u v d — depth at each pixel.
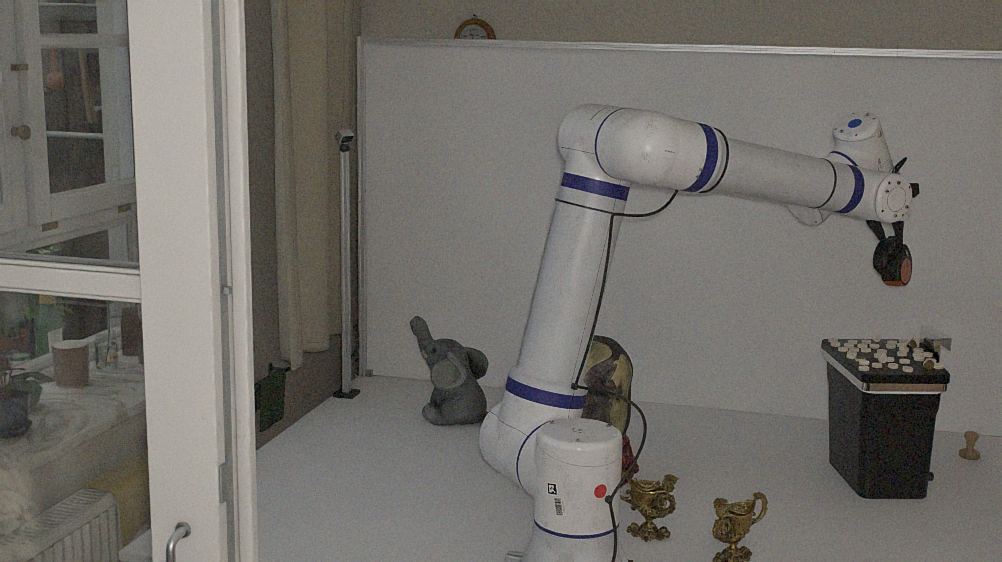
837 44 3.763
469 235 3.415
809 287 3.198
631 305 3.334
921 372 2.626
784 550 2.428
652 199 3.259
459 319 3.475
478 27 4.039
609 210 2.226
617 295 3.339
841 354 2.765
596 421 2.209
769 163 2.222
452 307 3.473
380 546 2.407
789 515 2.605
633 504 2.472
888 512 2.633
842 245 3.154
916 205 3.086
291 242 3.201
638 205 3.272
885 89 3.049
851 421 2.731
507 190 3.360
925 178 3.067
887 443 2.670
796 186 2.262
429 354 3.155
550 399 2.240
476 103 3.332
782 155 2.250
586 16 3.955
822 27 3.764
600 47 3.193
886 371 2.630
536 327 2.263
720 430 3.150
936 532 2.533
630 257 3.307
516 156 3.333
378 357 3.566
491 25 4.046
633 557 2.381
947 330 3.129
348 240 3.287
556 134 3.291
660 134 2.082
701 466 2.886
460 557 2.365
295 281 3.233
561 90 3.263
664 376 3.351
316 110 3.308
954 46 3.673
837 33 3.756
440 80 3.346
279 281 3.313
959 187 3.051
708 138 2.139
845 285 3.173
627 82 3.213
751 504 2.366
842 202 2.331
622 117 2.140
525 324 3.426
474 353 3.175
